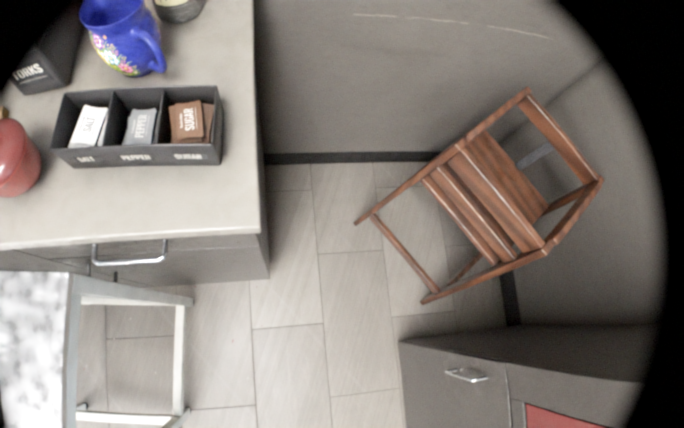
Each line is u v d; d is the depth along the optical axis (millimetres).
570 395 454
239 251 672
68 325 479
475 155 991
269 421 1225
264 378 1255
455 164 795
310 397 1260
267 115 1068
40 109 429
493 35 755
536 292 1220
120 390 1181
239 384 1239
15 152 334
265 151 1309
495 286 1440
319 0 648
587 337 747
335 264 1375
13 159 333
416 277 1404
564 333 882
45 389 445
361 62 854
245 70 477
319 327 1316
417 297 1387
